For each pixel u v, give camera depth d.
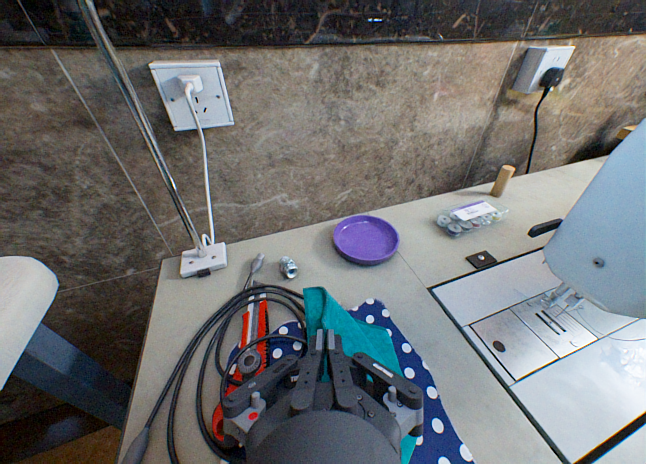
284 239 0.415
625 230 0.200
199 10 0.339
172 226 0.513
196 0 0.333
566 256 0.242
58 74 0.337
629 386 0.254
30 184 0.394
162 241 0.525
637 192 0.189
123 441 0.220
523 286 0.344
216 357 0.262
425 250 0.398
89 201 0.434
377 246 0.393
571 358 0.273
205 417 0.232
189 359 0.267
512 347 0.280
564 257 0.243
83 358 0.337
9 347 0.210
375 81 0.488
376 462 0.098
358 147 0.561
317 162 0.546
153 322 0.302
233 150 0.469
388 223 0.420
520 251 0.398
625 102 0.818
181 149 0.437
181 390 0.248
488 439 0.222
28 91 0.337
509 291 0.337
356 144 0.555
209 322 0.299
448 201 0.504
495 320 0.305
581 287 0.239
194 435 0.222
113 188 0.435
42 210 0.419
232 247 0.399
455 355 0.275
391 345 0.270
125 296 0.572
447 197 0.515
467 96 0.585
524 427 0.229
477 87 0.580
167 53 0.360
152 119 0.398
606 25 0.598
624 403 0.243
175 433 0.223
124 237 0.492
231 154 0.472
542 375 0.259
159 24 0.334
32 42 0.308
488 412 0.236
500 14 0.490
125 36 0.330
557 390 0.250
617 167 0.196
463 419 0.232
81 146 0.387
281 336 0.274
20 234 0.429
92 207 0.441
